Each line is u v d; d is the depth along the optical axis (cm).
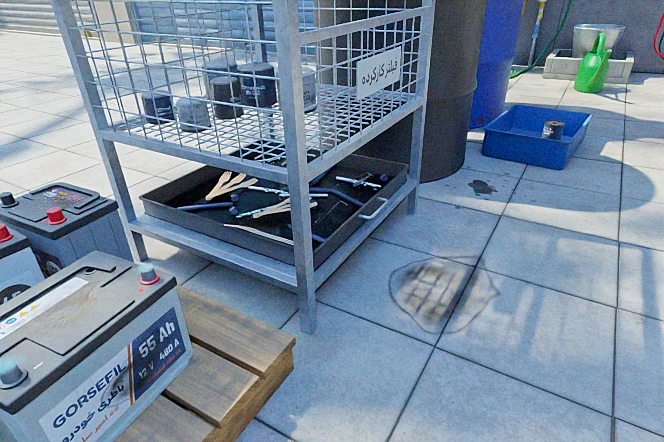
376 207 107.0
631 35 281.8
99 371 55.0
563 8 293.6
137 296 59.7
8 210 77.2
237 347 73.2
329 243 89.0
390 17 83.8
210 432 60.0
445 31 125.4
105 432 58.0
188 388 66.3
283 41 59.5
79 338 52.5
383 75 87.2
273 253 89.6
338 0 126.2
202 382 67.1
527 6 303.4
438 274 103.8
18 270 69.5
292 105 63.6
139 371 61.3
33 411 48.1
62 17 82.6
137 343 59.8
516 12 181.8
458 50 130.6
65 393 51.2
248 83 102.1
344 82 137.3
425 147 142.3
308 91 97.3
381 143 141.3
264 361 70.4
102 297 59.1
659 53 268.8
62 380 50.5
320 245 85.6
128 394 60.3
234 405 63.6
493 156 166.9
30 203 78.6
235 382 67.0
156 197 111.4
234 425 66.7
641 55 283.7
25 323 55.1
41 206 77.4
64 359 50.3
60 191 82.6
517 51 318.8
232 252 93.2
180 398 65.0
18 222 74.2
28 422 47.8
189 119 87.7
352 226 97.1
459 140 150.1
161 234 100.5
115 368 57.2
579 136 165.1
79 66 87.2
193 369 69.4
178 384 67.0
